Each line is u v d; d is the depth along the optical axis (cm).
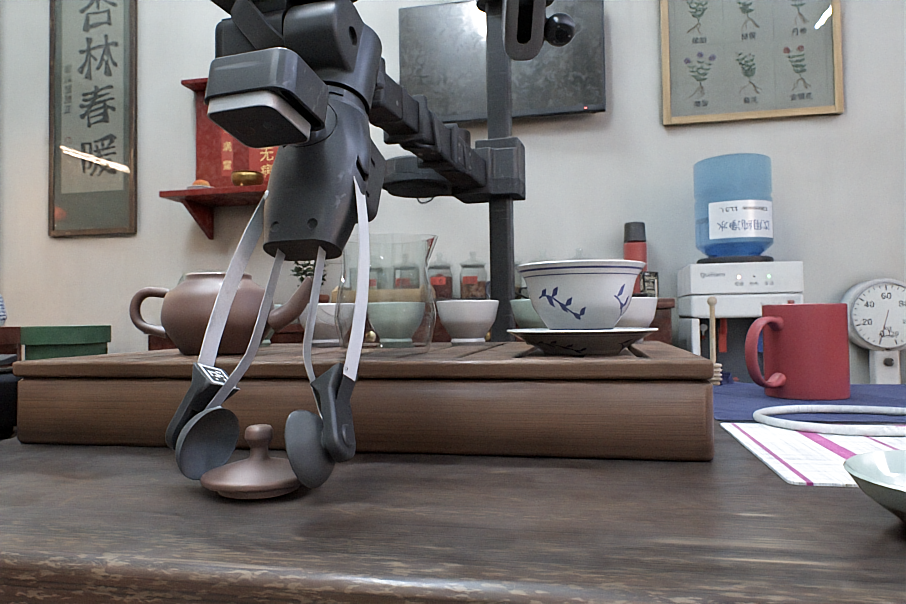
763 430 50.2
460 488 35.1
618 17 238.3
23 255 286.0
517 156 112.4
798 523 28.4
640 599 21.4
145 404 48.0
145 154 275.5
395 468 40.0
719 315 196.4
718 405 64.9
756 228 199.5
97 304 277.9
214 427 37.1
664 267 232.6
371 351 57.4
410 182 108.2
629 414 41.2
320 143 39.8
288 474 33.8
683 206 231.9
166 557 25.4
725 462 40.3
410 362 44.0
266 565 24.5
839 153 222.4
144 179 275.2
